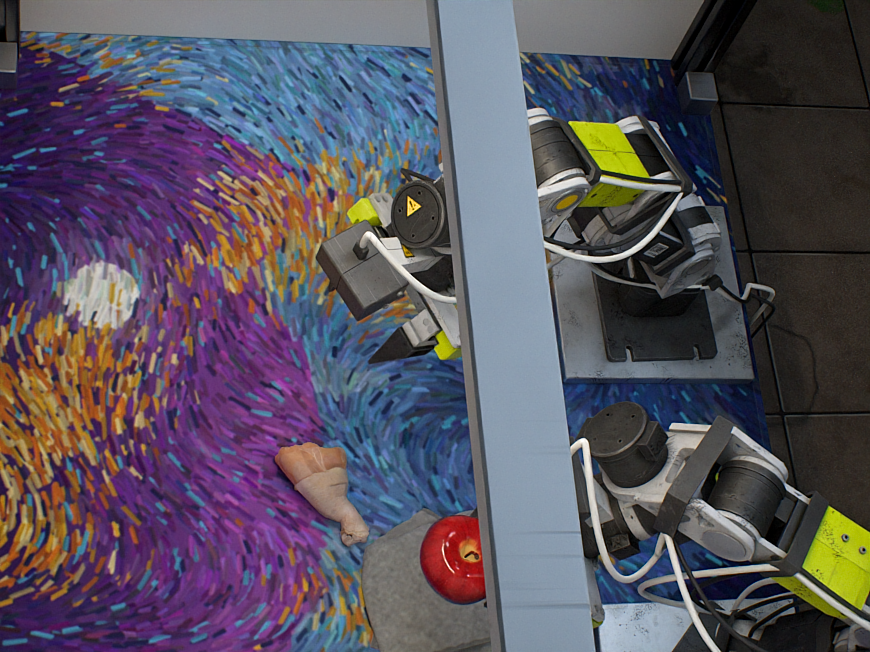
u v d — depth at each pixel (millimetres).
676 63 2079
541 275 690
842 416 2787
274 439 1769
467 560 1442
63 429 1727
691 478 1339
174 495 1720
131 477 1719
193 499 1722
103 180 1864
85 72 1921
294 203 1900
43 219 1828
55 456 1712
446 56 729
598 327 1889
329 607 1700
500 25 742
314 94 1970
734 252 1990
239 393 1784
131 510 1704
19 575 1650
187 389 1774
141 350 1784
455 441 1810
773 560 1357
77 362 1763
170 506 1714
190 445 1748
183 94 1934
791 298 2870
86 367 1762
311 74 1981
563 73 2056
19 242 1810
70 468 1710
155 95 1926
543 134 1432
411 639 1689
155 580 1676
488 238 693
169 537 1699
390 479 1776
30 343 1761
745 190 2951
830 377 2816
